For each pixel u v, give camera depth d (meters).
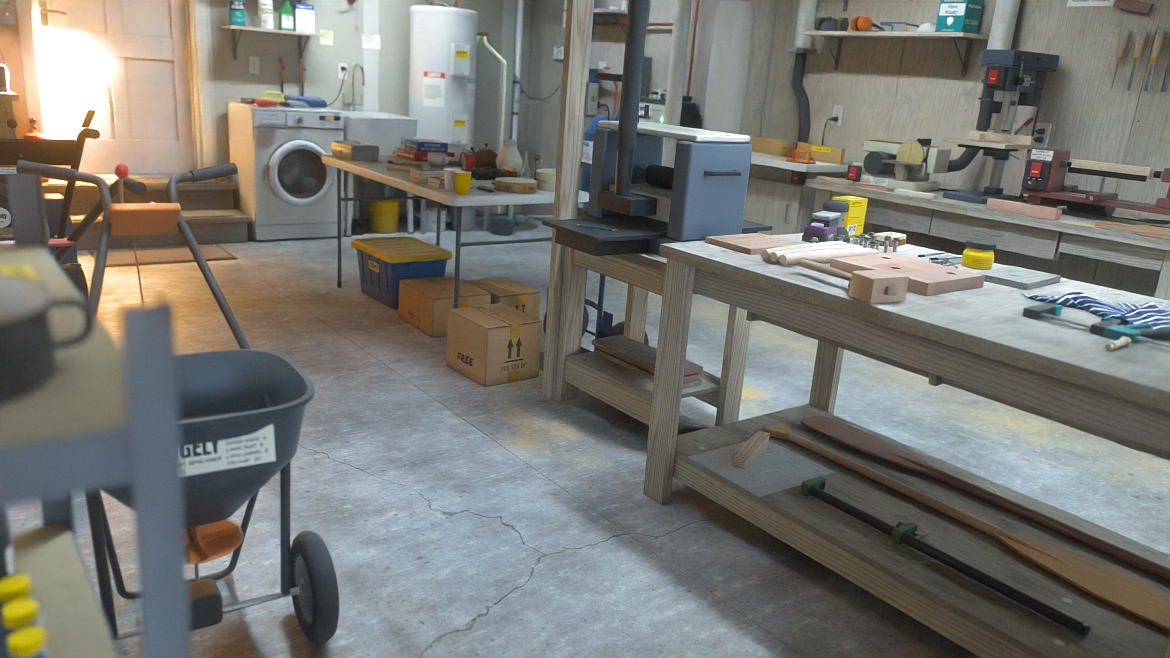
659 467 2.801
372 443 3.106
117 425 0.728
